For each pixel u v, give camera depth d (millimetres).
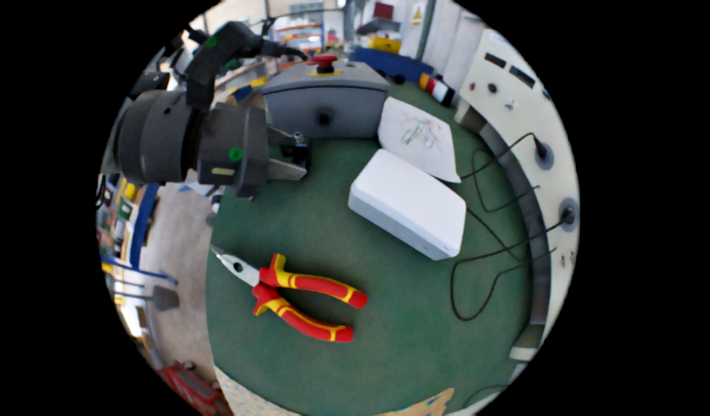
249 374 78
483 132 330
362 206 148
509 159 230
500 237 160
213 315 108
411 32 388
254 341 104
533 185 92
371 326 120
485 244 155
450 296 129
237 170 102
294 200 177
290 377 86
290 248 153
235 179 109
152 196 534
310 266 146
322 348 108
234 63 3073
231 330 105
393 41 381
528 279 107
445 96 346
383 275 144
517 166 201
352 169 200
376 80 134
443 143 249
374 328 119
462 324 108
